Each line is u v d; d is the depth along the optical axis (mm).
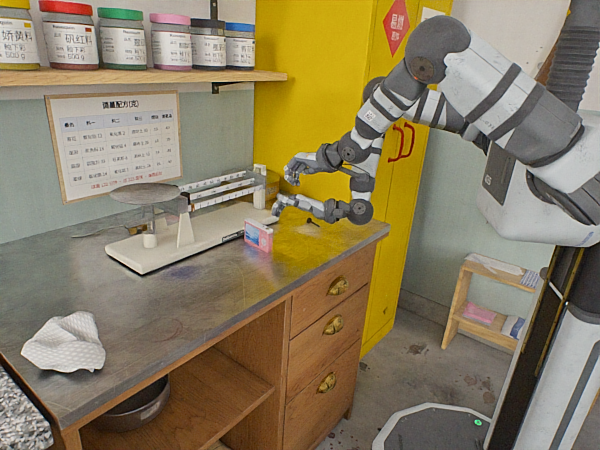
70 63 884
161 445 926
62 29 856
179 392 1069
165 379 1086
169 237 1034
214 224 1126
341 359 1362
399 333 2125
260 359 1116
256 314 854
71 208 1117
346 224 1251
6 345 683
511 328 1838
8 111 939
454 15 1760
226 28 1228
